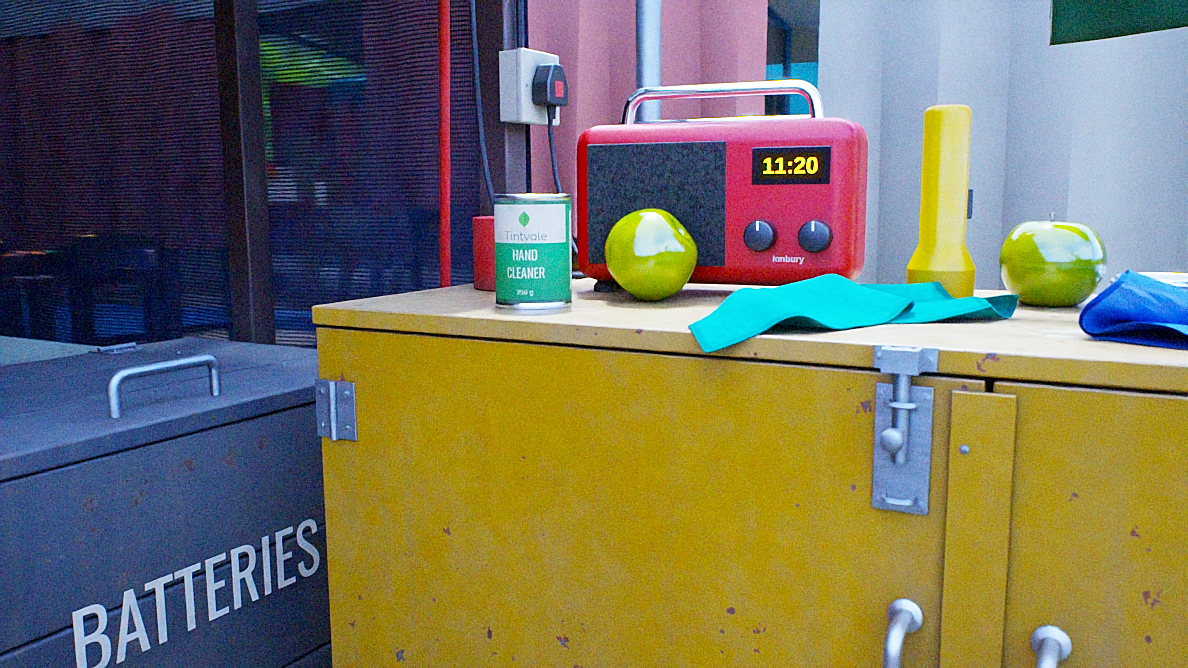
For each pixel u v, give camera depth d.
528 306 0.801
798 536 0.657
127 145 1.640
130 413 0.891
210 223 1.565
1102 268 0.775
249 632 0.976
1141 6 0.787
